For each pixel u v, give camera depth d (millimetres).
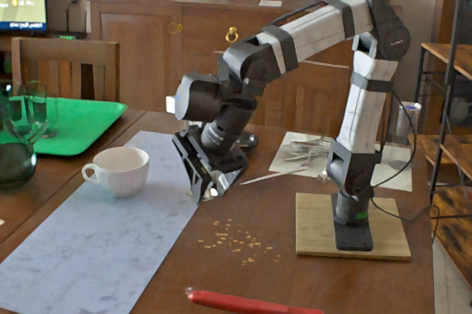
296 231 1066
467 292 2077
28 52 1795
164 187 1218
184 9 2741
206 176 907
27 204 1131
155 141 1432
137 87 3000
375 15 859
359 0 862
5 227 1048
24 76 1842
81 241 1020
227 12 2694
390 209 1146
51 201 1147
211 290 915
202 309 871
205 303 787
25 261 952
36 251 982
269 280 944
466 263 2149
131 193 1180
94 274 933
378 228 1079
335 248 1015
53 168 1282
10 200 1142
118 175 1121
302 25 852
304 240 1037
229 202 1175
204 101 827
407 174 1316
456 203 2623
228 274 956
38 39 1771
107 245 1013
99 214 1108
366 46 942
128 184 1141
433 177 2353
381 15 864
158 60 2900
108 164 1214
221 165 912
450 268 2222
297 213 1122
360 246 1005
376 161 1003
